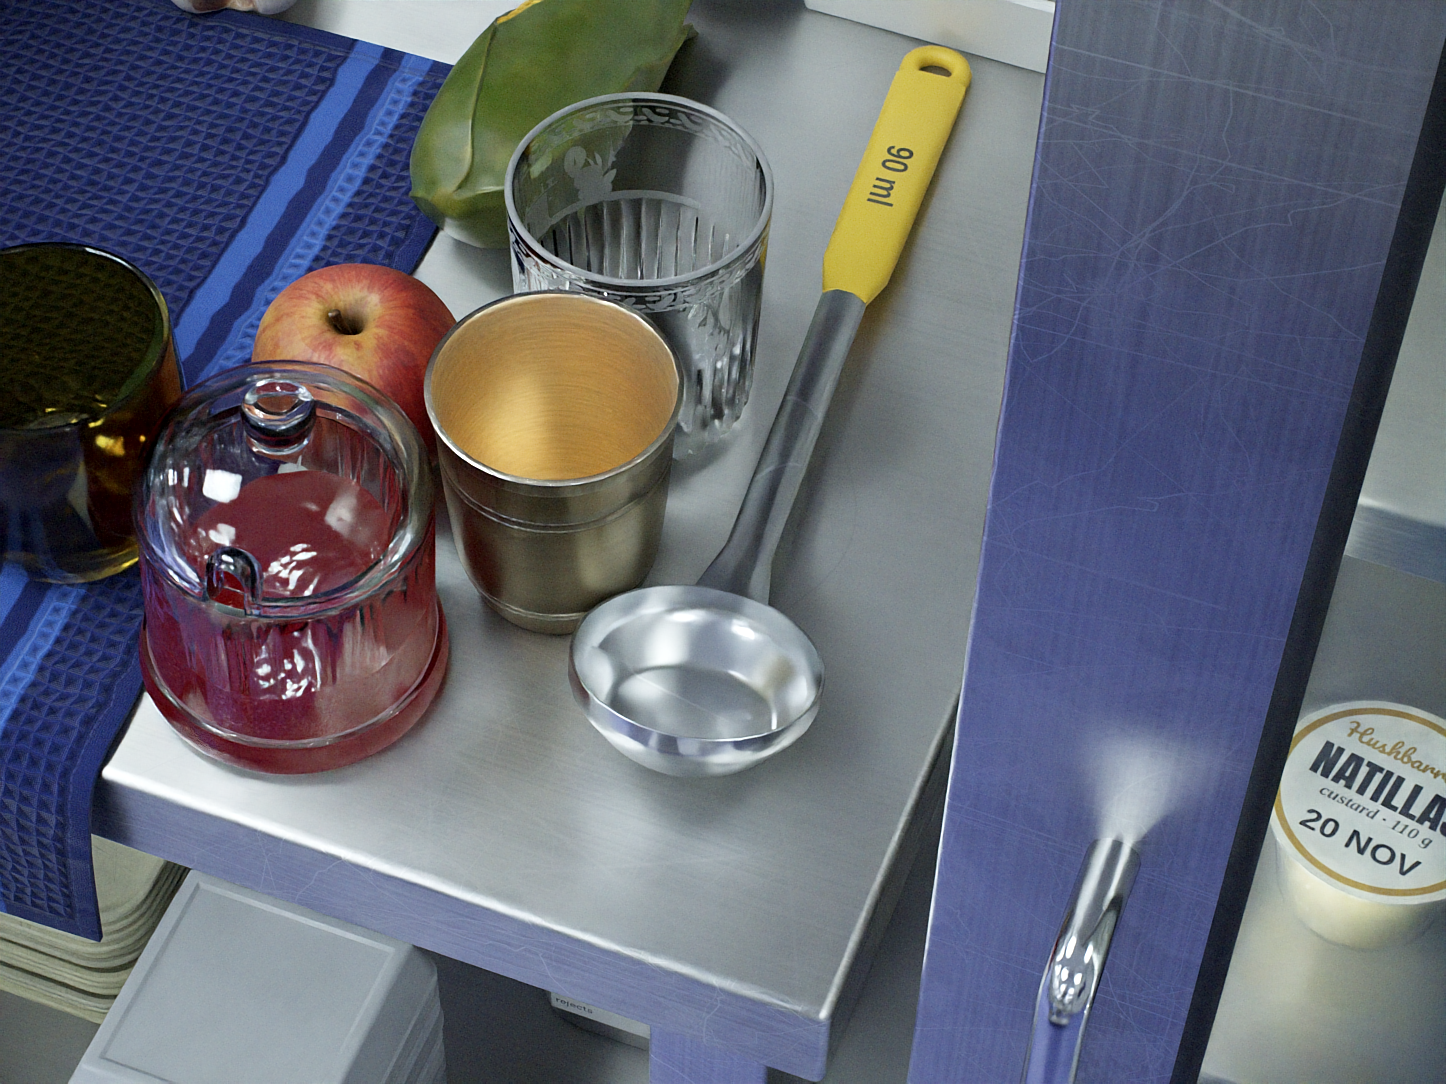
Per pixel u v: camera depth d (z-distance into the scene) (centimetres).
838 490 106.3
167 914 152.9
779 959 95.5
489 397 101.0
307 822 97.9
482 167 107.3
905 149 113.8
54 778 99.0
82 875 101.0
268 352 101.6
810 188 114.6
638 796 98.8
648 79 112.9
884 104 115.9
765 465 104.7
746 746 95.6
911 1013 175.0
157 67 117.0
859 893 96.9
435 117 108.4
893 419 108.2
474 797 98.6
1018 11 115.2
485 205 107.8
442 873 97.0
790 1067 97.1
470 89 108.3
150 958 151.4
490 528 97.4
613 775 99.3
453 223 108.7
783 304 111.2
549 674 101.5
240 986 150.8
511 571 98.8
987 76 118.3
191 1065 148.2
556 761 99.5
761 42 119.1
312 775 99.0
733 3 120.3
